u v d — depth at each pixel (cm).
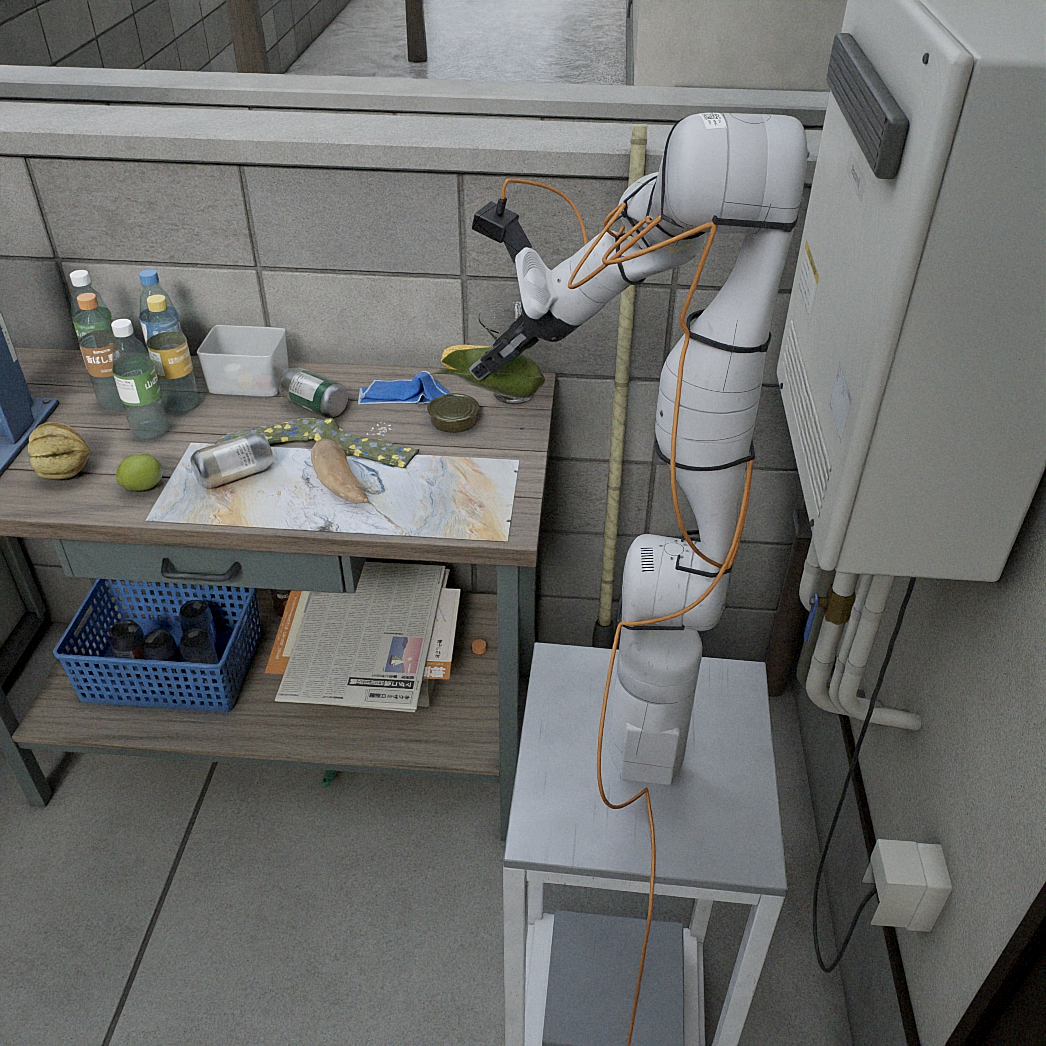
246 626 208.3
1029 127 89.0
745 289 84.6
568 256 181.7
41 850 205.2
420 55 663.7
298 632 205.7
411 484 166.7
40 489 164.9
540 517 160.7
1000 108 88.2
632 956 163.2
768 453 205.5
